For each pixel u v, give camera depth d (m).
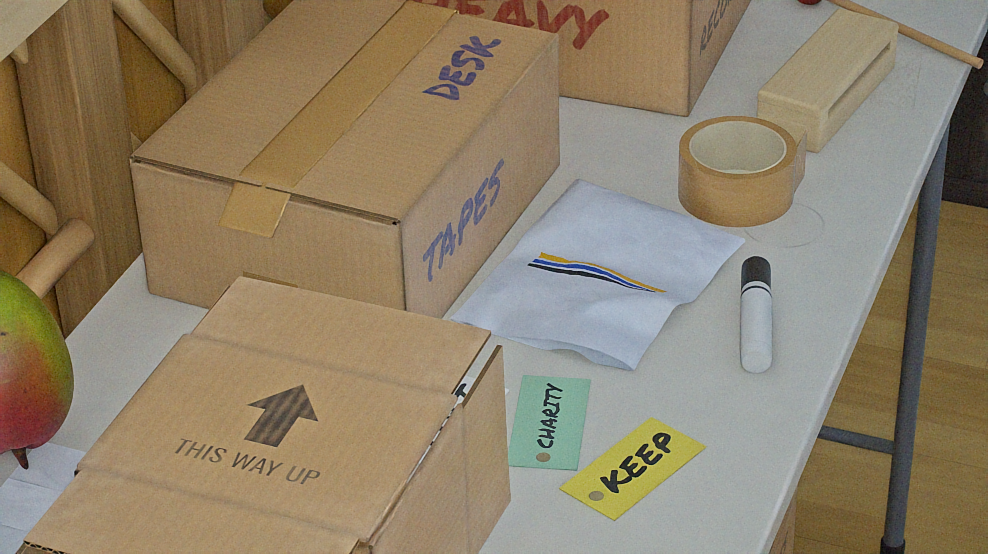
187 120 1.749
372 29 1.859
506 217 1.830
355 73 1.799
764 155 1.894
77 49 1.760
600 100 2.004
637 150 1.943
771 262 1.803
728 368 1.693
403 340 1.468
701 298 1.766
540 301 1.760
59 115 1.792
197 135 1.731
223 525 1.326
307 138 1.722
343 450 1.380
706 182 1.829
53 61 1.761
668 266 1.793
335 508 1.336
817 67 1.955
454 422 1.414
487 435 1.484
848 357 1.727
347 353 1.458
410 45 1.833
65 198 1.843
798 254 1.811
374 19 1.872
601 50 1.972
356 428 1.396
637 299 1.733
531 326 1.734
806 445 1.623
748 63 2.057
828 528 2.625
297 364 1.450
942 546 2.595
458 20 1.867
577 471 1.602
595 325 1.716
